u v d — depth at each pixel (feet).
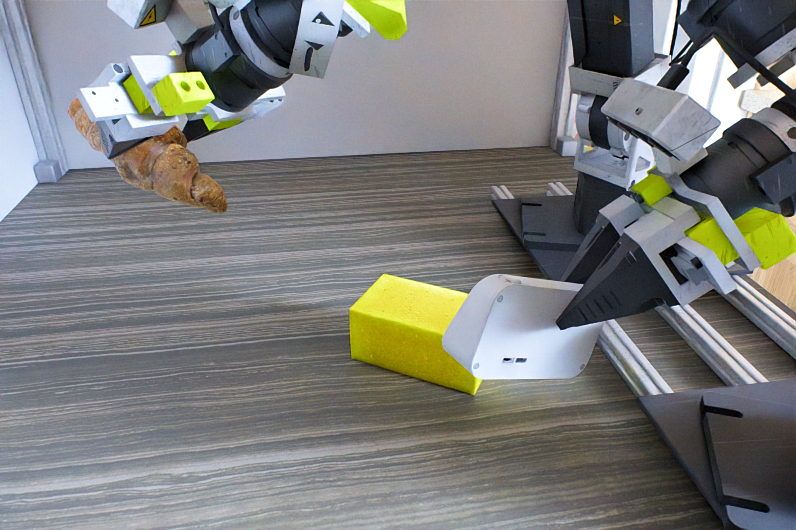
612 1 1.800
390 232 2.599
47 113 3.008
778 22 1.044
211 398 1.685
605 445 1.541
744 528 1.191
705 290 1.003
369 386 1.733
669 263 1.006
